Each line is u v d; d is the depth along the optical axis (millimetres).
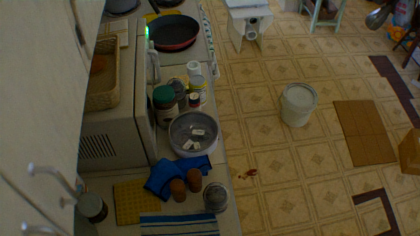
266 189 1965
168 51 1398
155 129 1065
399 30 2857
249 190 1963
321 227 1783
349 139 2181
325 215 1832
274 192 1950
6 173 264
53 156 396
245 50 2810
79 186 901
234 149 2158
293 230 1782
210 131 1115
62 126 447
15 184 280
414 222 1734
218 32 2984
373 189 1924
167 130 1133
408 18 2260
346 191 1929
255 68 2659
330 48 2853
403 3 2269
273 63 2701
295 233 1769
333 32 3025
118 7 1581
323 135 2219
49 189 365
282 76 2600
